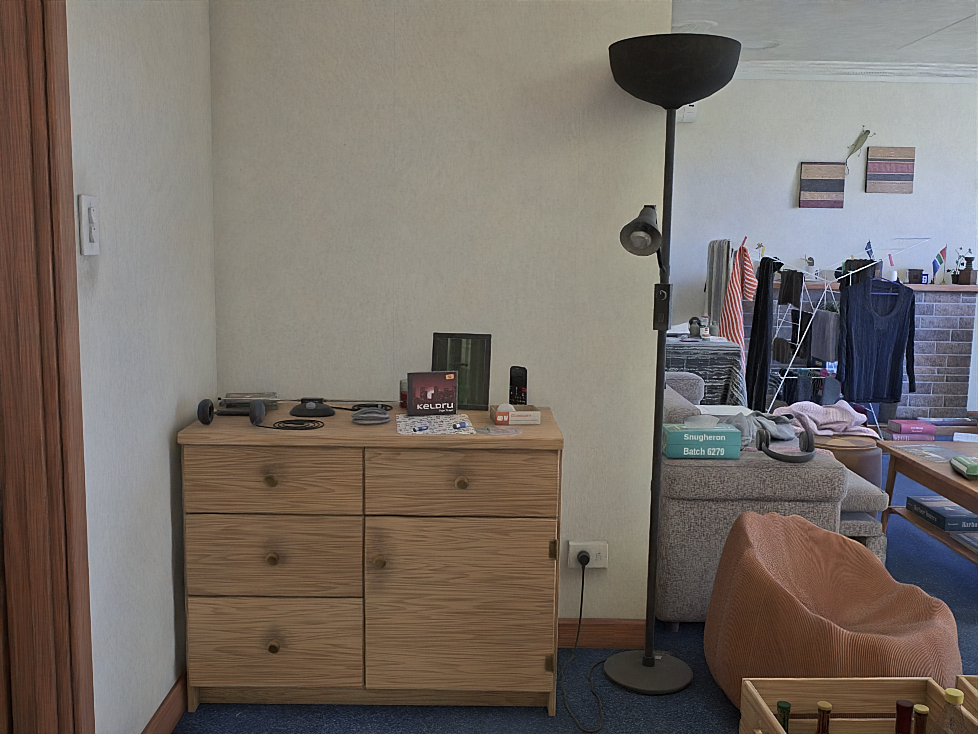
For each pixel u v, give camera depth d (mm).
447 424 2452
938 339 6375
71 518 1729
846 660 2229
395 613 2380
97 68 1850
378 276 2713
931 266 6479
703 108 6322
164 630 2310
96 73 1845
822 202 6379
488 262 2712
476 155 2671
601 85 2650
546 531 2356
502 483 2338
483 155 2672
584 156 2675
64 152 1671
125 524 2037
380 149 2666
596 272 2719
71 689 1772
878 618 2514
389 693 2482
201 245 2573
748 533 2517
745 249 5444
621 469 2797
